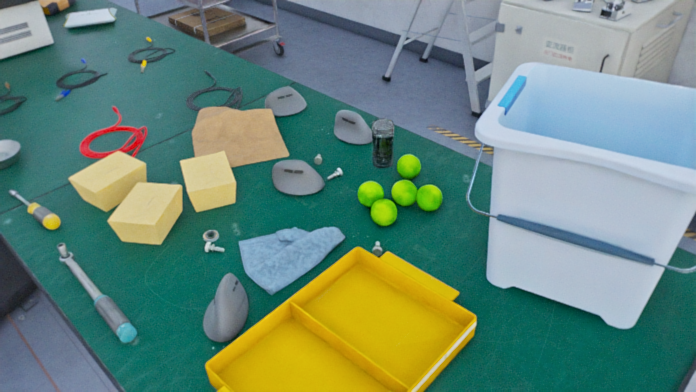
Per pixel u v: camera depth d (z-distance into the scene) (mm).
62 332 1980
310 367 875
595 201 790
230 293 936
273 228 1157
